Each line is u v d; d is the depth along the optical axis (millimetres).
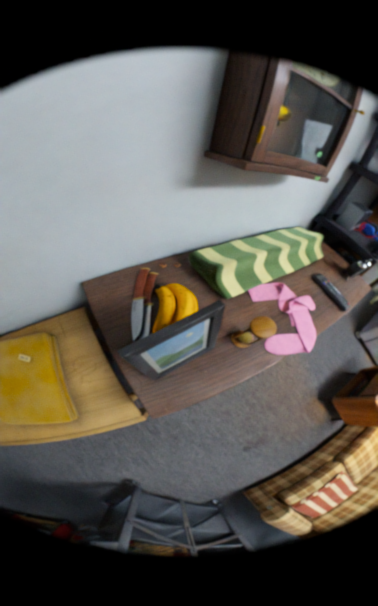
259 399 1096
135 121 168
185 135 229
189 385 391
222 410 1049
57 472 602
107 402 442
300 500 291
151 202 386
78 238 392
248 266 520
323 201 628
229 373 412
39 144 139
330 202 653
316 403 1063
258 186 444
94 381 472
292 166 262
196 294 525
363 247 598
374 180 343
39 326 544
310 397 1095
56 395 373
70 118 113
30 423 324
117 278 536
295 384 1158
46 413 332
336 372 1207
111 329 451
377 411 552
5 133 76
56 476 570
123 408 437
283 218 665
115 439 876
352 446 563
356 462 415
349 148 291
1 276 354
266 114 124
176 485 674
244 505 500
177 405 363
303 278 596
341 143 185
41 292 492
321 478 408
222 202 470
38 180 209
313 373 1206
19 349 426
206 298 520
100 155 220
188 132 223
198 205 452
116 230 425
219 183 395
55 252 393
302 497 310
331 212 645
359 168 357
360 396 725
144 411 518
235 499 563
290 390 1132
